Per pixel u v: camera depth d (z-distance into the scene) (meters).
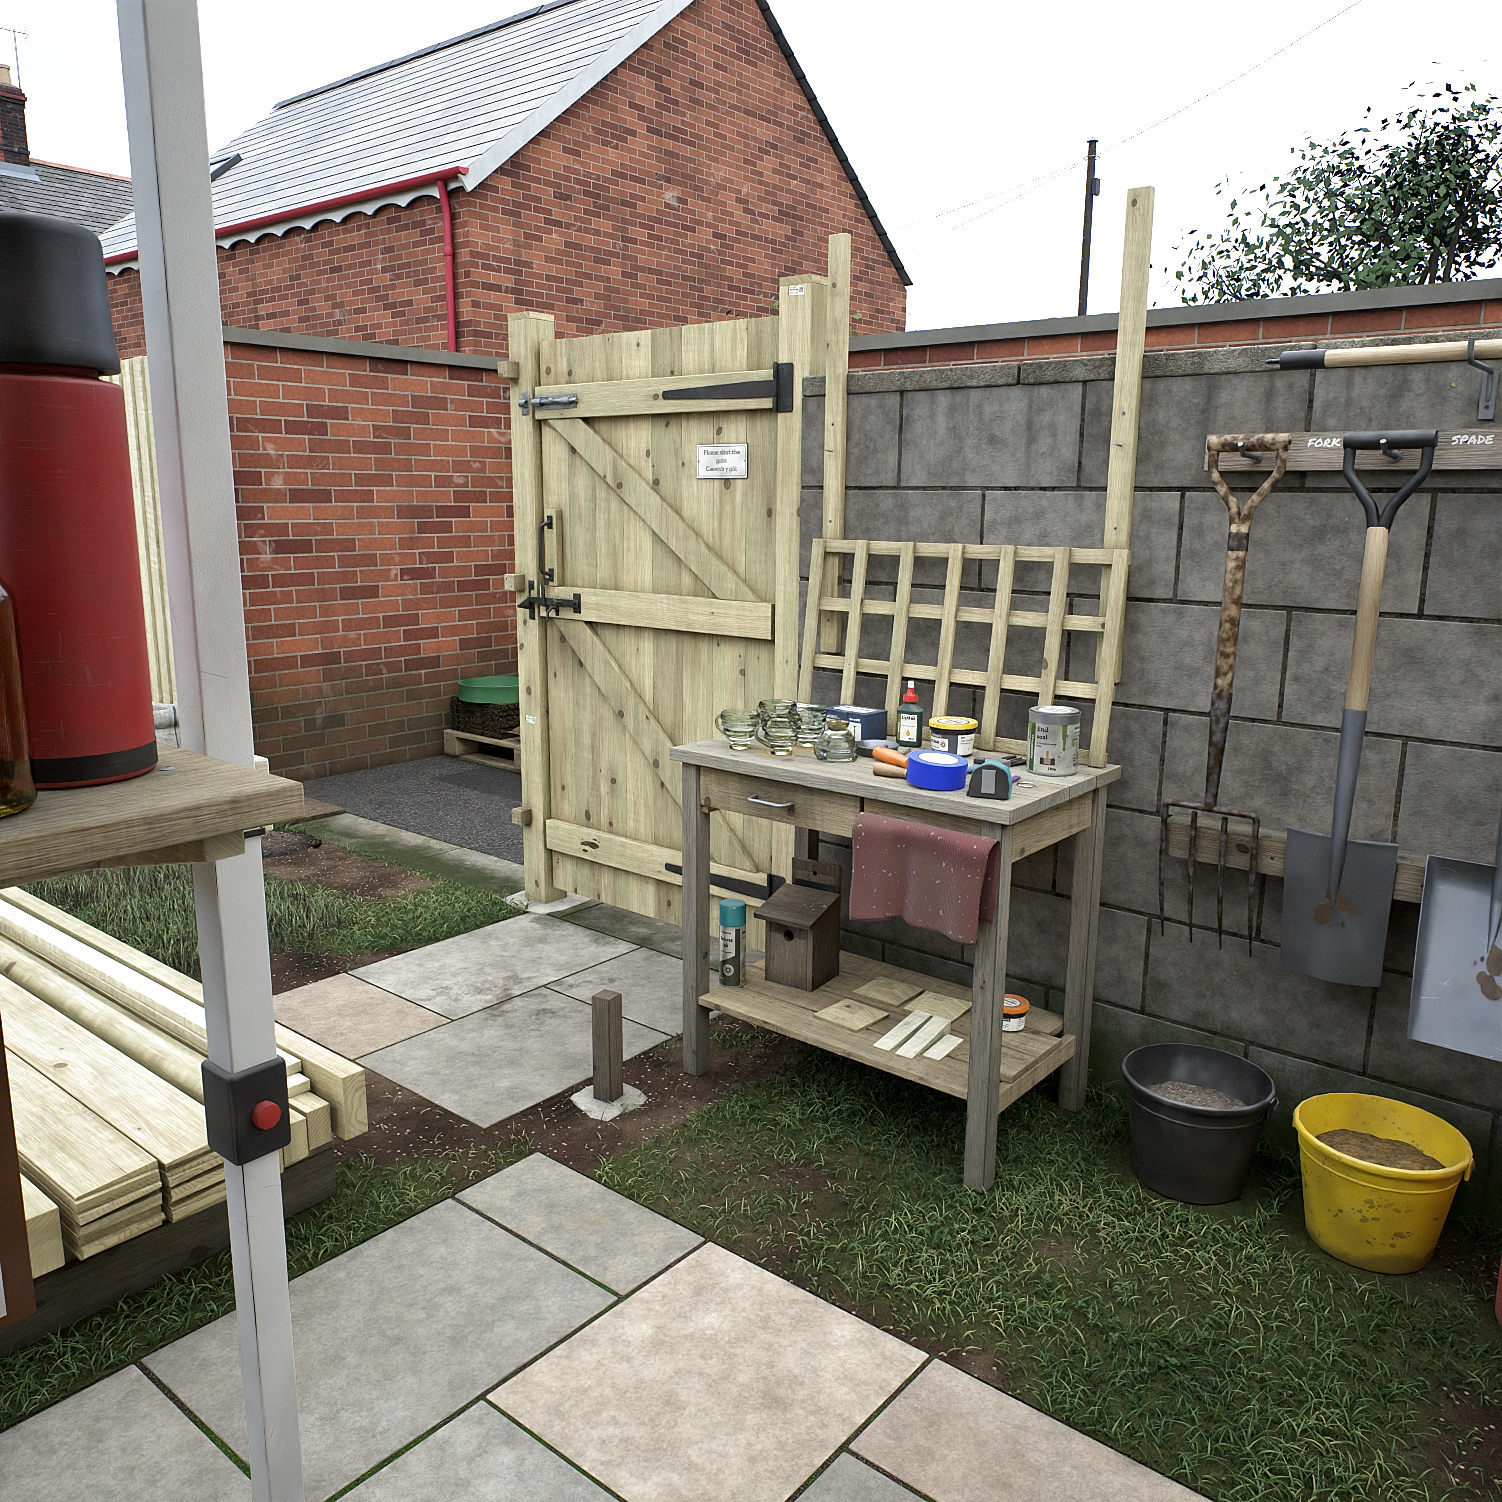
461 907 4.004
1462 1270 2.159
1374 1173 2.080
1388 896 2.222
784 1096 2.765
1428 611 2.201
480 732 6.081
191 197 0.644
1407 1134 2.287
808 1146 2.550
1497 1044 2.050
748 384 3.155
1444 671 2.199
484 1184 2.399
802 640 3.117
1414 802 2.264
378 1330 1.979
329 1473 1.690
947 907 2.282
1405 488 2.114
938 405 2.769
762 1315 2.025
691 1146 2.548
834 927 2.894
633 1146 2.545
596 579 3.670
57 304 0.557
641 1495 1.659
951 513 2.788
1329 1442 1.753
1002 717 2.784
